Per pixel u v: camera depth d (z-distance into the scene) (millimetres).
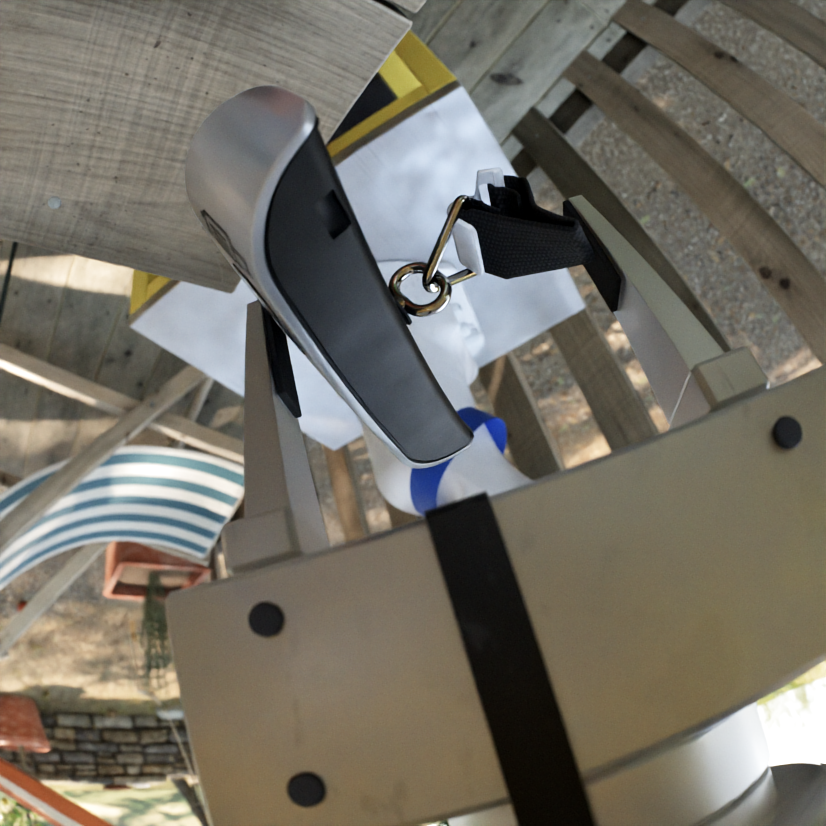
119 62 210
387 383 162
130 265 303
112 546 1716
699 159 710
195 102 239
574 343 861
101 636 2875
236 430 1707
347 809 77
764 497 86
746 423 93
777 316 1959
